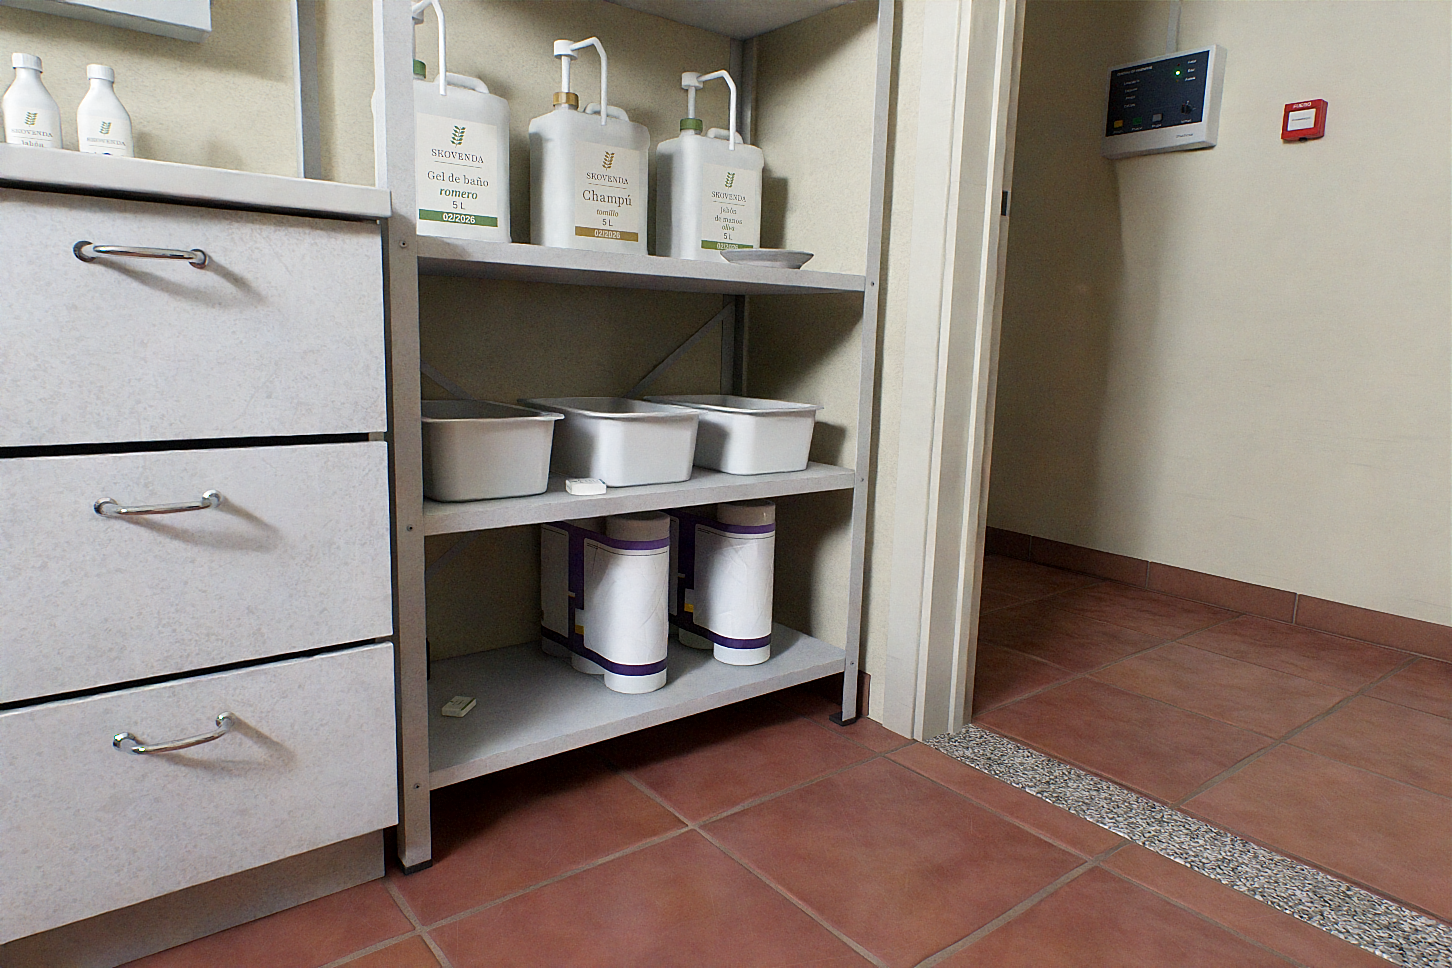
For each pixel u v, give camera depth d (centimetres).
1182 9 265.4
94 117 116.3
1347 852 139.1
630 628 153.1
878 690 180.3
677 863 130.7
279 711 107.1
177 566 98.4
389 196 104.2
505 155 145.7
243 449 100.8
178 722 100.6
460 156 141.0
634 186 160.6
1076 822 145.3
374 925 115.2
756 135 196.4
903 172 165.8
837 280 160.8
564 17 166.4
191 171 92.0
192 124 133.4
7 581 89.4
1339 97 236.5
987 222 161.6
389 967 107.7
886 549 175.9
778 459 166.1
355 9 144.7
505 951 111.1
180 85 131.8
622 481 146.1
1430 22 220.6
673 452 151.0
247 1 135.5
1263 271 253.7
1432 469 226.9
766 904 121.9
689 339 192.9
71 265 89.0
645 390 188.7
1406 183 226.7
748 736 172.7
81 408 91.2
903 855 134.5
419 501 119.5
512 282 167.4
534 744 135.8
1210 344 266.2
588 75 170.9
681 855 132.7
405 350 115.6
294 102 141.0
